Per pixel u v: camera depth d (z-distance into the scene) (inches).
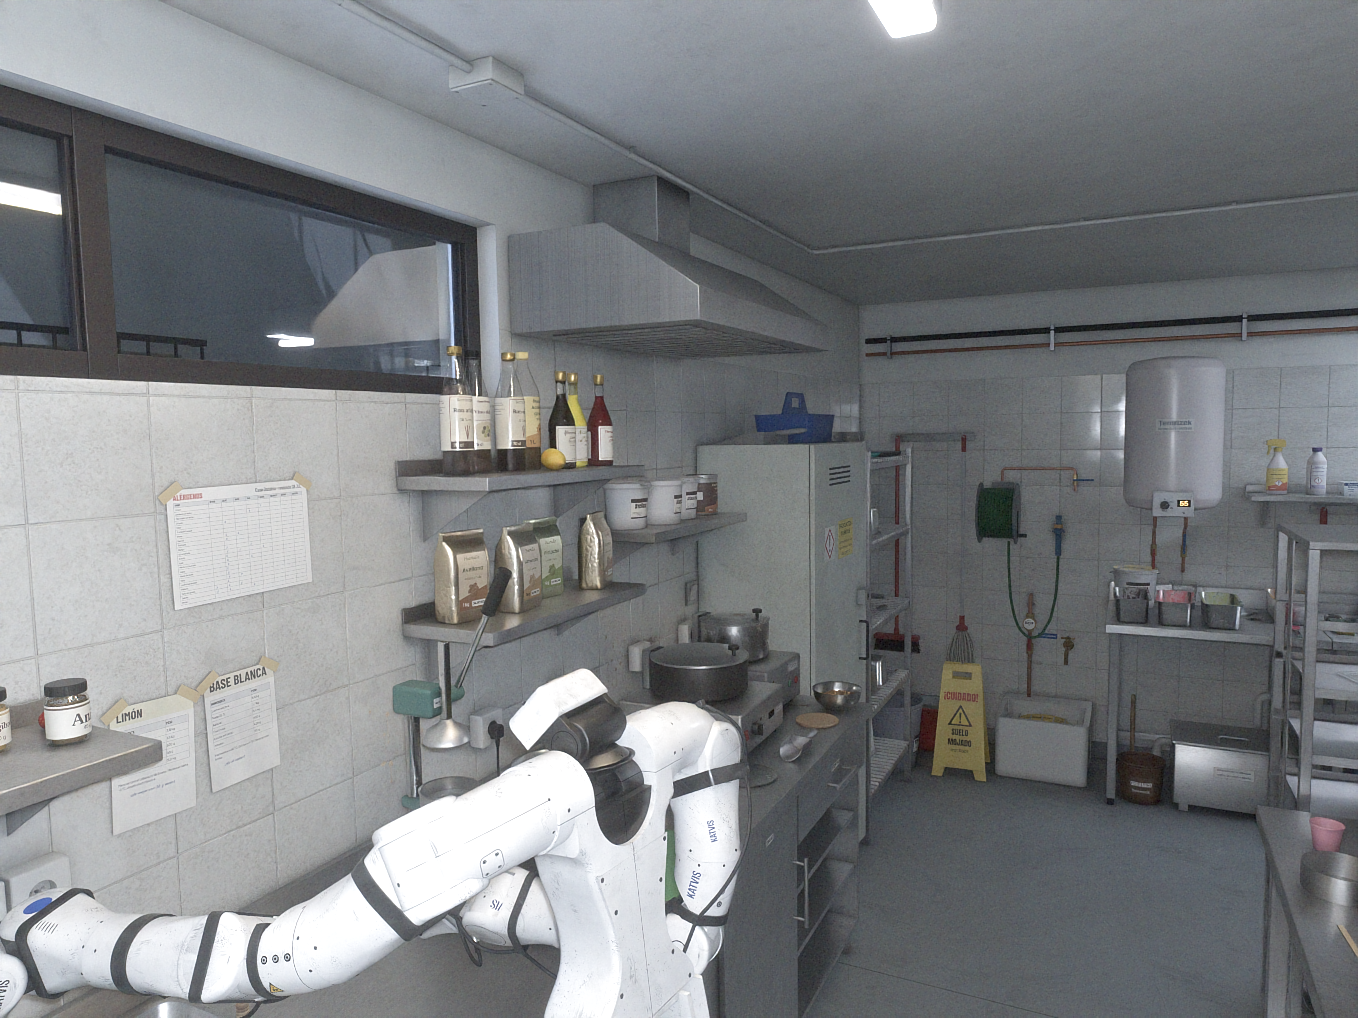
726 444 134.81
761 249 147.06
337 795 75.96
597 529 97.74
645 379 122.01
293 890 71.15
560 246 91.73
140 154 62.49
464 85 71.86
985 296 202.41
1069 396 196.17
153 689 61.43
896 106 83.01
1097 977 119.88
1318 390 176.21
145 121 61.50
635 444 119.94
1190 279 184.25
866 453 153.53
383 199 82.59
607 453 99.62
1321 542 86.77
